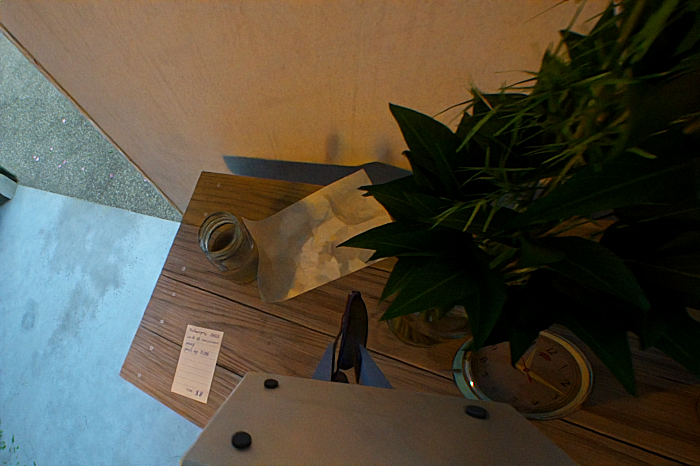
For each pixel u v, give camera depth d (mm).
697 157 77
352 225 430
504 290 132
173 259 570
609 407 293
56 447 1793
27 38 495
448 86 304
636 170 81
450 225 132
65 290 1999
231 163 608
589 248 115
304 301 445
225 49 366
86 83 548
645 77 64
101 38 430
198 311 526
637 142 61
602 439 292
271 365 451
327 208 451
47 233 2201
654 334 101
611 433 290
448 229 152
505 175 134
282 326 453
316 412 90
